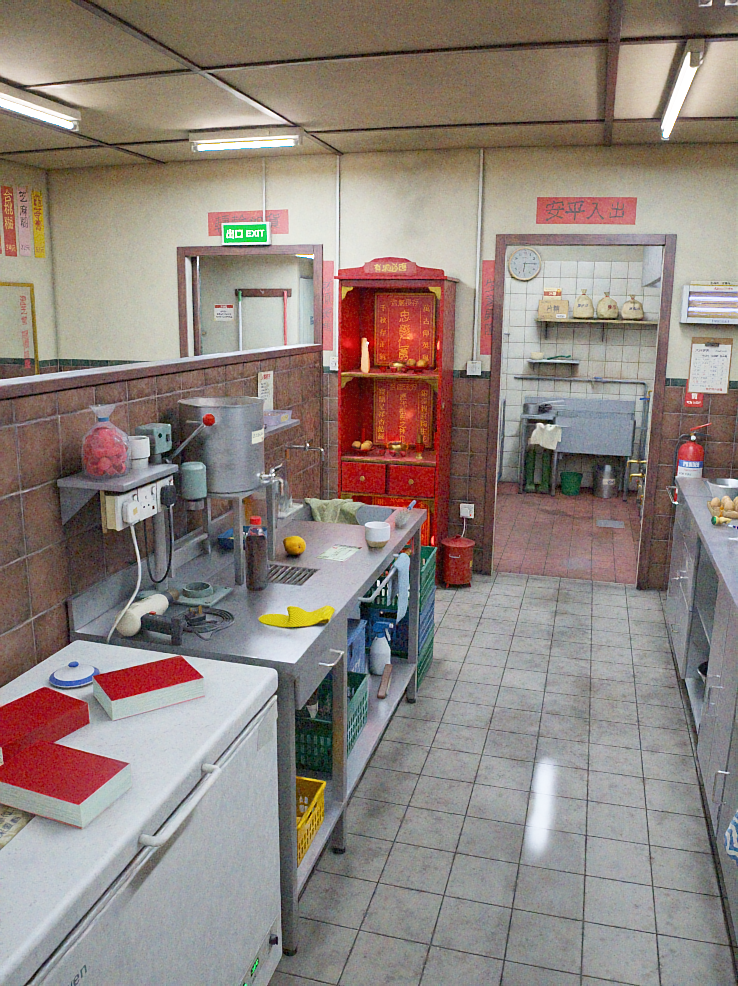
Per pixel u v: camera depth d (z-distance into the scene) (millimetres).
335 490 5290
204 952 1538
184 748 1478
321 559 2615
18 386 1749
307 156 4873
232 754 1620
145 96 3490
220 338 7380
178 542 2499
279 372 3271
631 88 3261
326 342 5091
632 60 2888
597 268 7258
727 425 4550
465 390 4919
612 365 7403
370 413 5098
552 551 5639
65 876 1128
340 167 4834
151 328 5402
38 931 1025
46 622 1920
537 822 2629
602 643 4077
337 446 5221
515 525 6311
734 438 4557
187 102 3602
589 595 4770
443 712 3364
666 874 2372
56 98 3501
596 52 2812
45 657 1924
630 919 2189
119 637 1974
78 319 5540
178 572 2467
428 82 3255
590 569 5252
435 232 4765
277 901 1936
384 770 2930
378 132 4218
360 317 4984
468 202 4677
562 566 5310
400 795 2777
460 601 4655
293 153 4824
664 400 4616
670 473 4693
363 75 3167
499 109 3680
